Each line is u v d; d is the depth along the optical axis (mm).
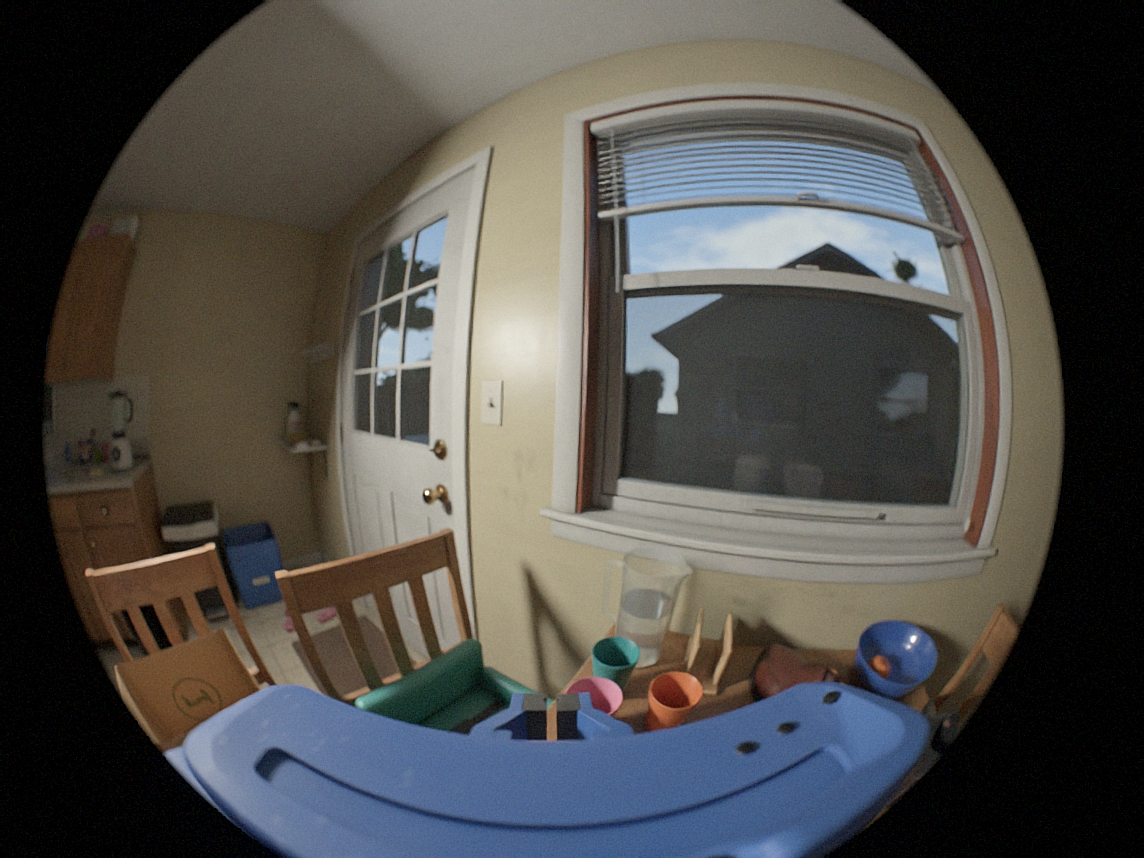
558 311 700
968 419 246
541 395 735
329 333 1475
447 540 685
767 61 291
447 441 918
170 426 867
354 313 1278
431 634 614
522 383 761
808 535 486
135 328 534
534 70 630
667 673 342
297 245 1472
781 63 269
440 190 932
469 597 901
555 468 711
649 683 417
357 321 1277
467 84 675
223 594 347
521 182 738
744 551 487
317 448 1449
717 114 453
